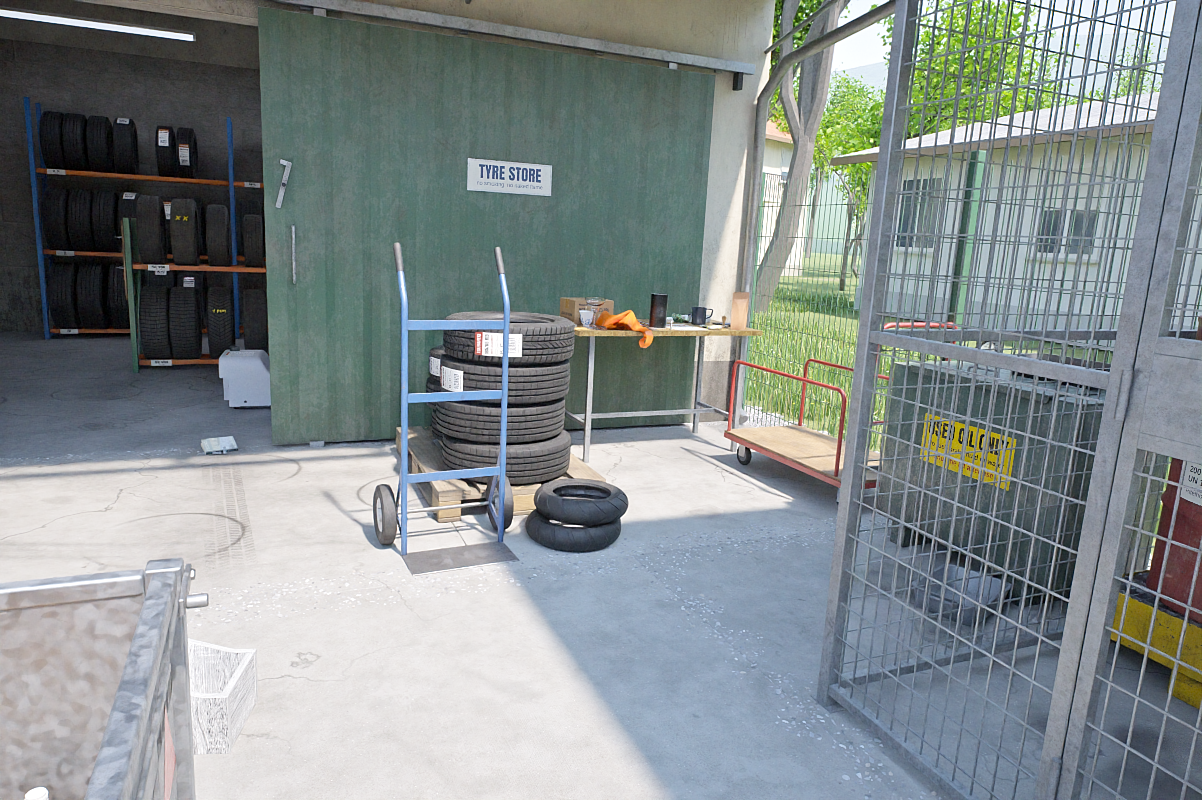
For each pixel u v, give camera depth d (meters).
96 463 4.034
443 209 4.569
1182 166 1.305
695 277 5.304
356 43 4.205
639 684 2.282
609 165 4.917
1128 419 1.399
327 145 4.253
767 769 1.940
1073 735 1.515
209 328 6.430
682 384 5.438
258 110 8.675
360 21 4.274
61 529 3.178
